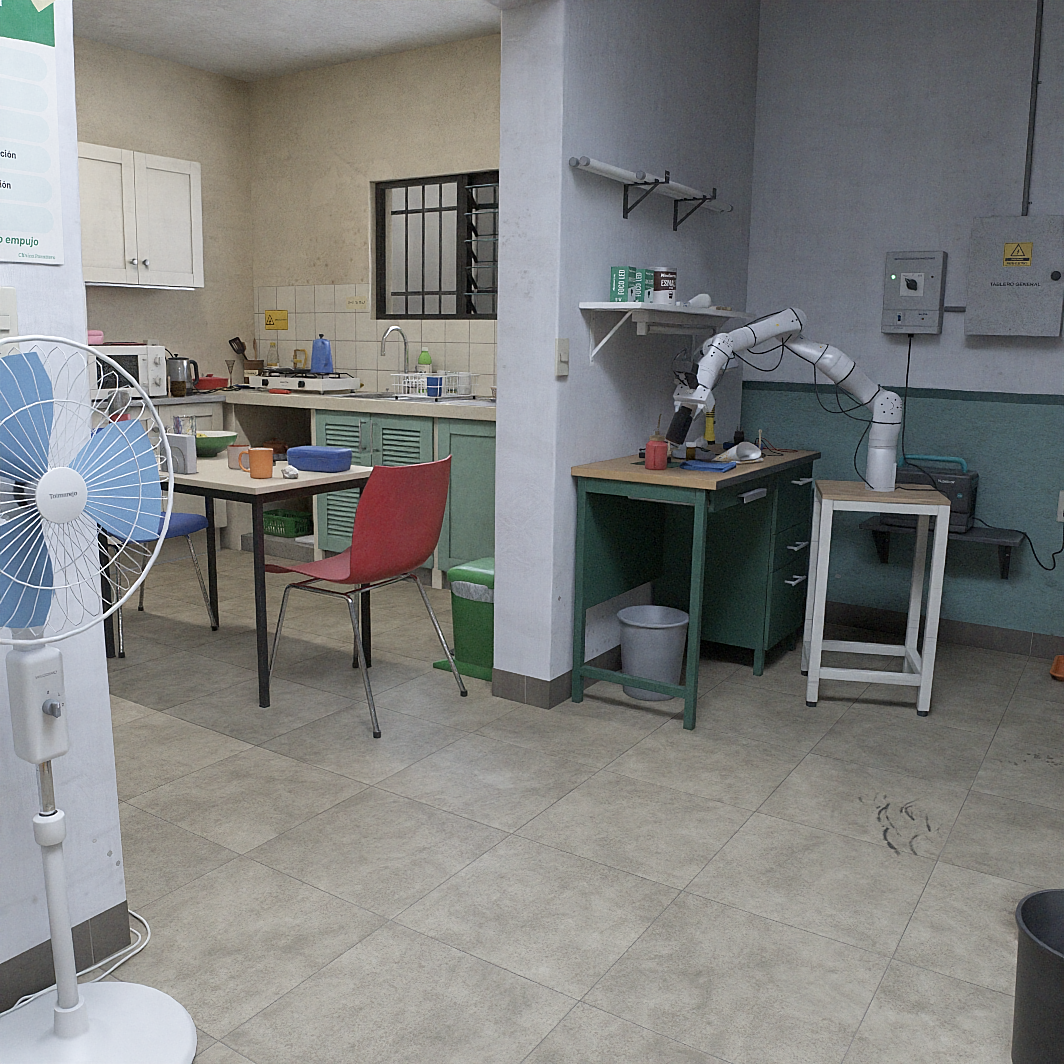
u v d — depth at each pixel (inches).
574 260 120.34
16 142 61.29
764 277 167.26
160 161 196.11
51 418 53.55
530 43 115.08
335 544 201.62
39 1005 66.78
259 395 206.35
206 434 153.62
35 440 53.14
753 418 172.15
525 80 116.22
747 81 159.26
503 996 71.38
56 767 69.26
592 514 127.82
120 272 191.85
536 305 120.10
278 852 91.14
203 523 155.62
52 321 65.16
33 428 52.96
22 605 54.29
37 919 69.16
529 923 80.69
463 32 187.93
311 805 100.60
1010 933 79.23
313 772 108.33
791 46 158.65
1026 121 141.71
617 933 79.44
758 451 133.48
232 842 92.69
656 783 107.13
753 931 79.83
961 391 152.67
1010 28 140.82
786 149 161.80
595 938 78.73
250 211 231.73
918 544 135.69
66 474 53.34
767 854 92.19
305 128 218.96
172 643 152.66
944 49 146.21
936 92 147.84
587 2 115.88
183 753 112.39
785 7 158.14
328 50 200.66
